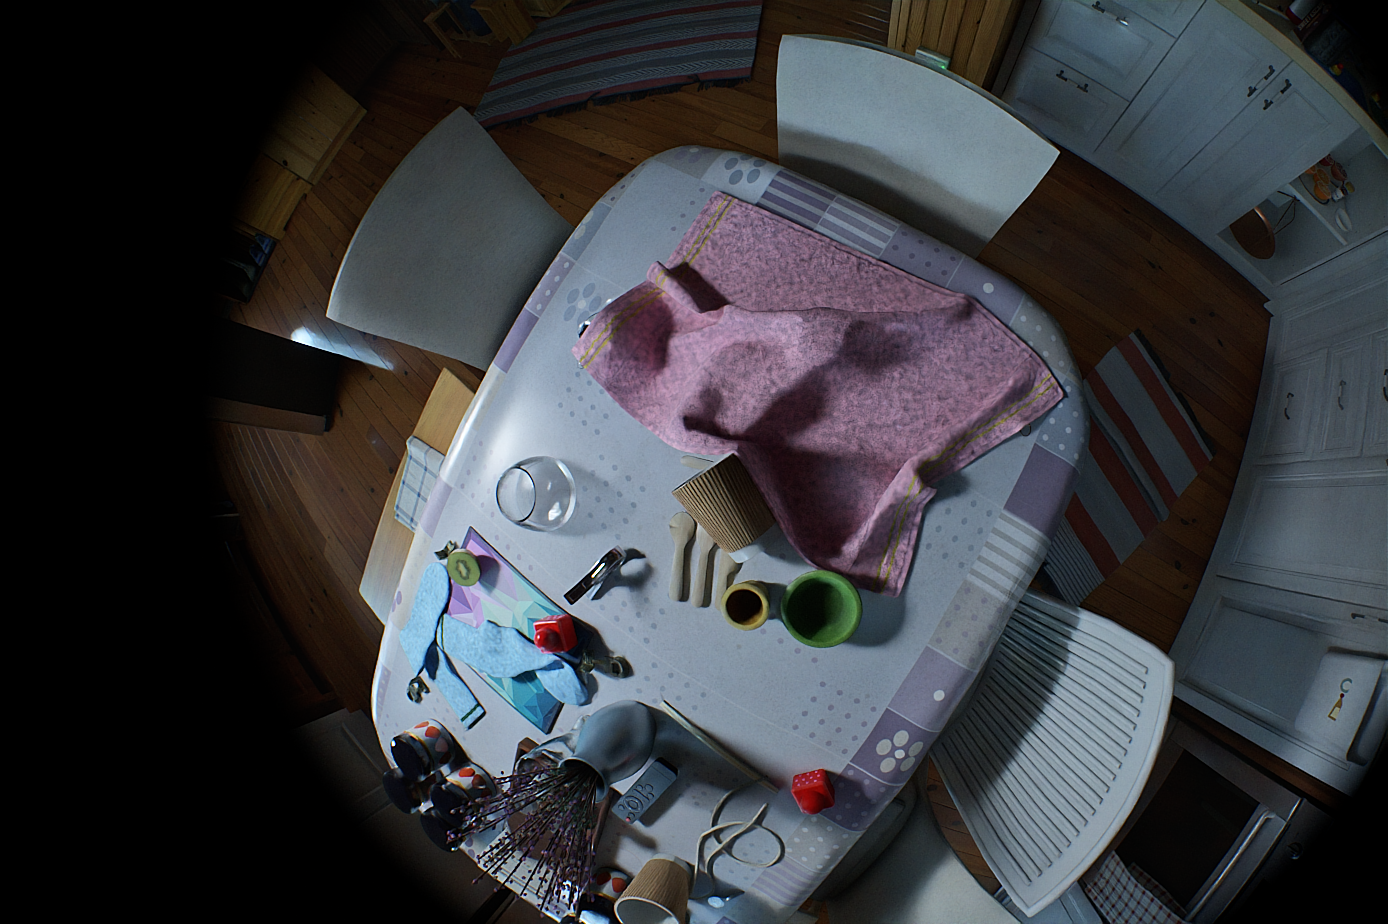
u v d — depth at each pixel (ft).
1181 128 3.481
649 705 1.648
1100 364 4.444
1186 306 4.610
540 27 5.423
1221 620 3.346
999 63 4.281
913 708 1.646
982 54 3.584
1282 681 2.308
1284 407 3.737
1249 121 2.857
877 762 1.604
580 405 1.862
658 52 5.176
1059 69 3.773
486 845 1.426
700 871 1.488
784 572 1.761
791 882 1.464
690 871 1.472
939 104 1.855
